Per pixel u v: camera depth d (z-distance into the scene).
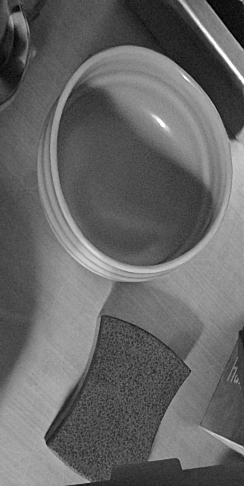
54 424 0.396
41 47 0.402
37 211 0.398
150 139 0.419
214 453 0.446
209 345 0.446
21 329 0.392
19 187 0.394
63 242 0.364
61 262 0.403
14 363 0.389
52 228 0.374
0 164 0.389
